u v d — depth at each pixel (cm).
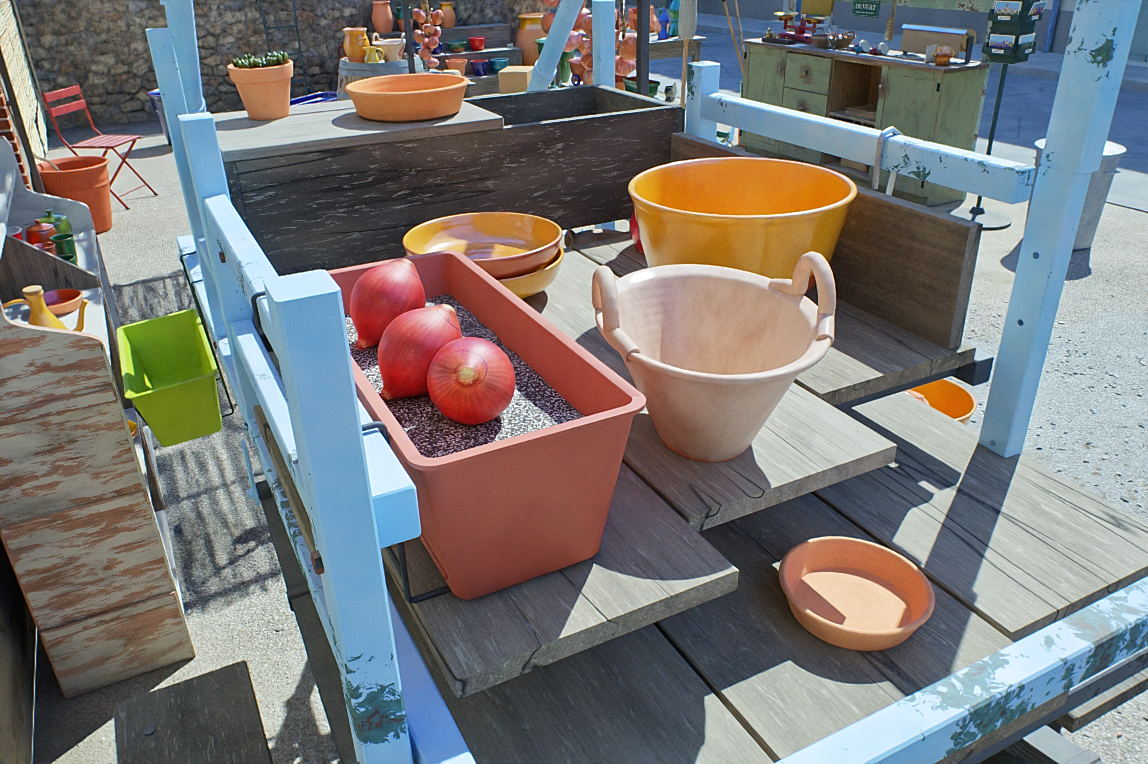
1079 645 64.9
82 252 279.3
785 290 89.8
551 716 77.9
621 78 907.6
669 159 154.1
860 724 59.0
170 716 127.4
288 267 131.2
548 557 69.6
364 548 50.8
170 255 548.8
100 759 212.6
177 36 143.6
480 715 78.2
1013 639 86.4
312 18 990.3
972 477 109.4
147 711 128.3
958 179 105.5
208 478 321.6
